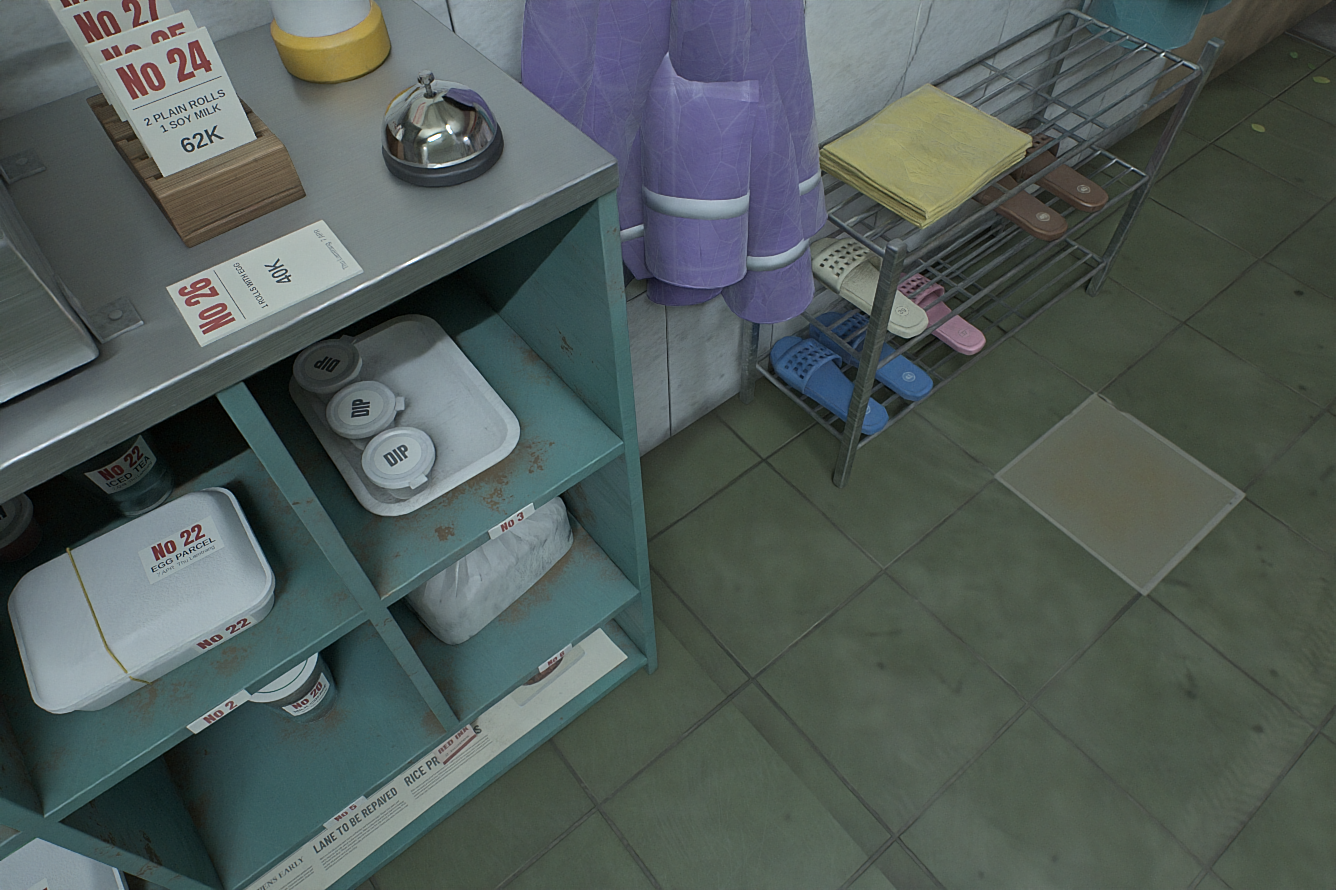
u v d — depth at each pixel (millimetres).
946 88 1515
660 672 1391
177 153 554
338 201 603
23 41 651
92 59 516
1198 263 1925
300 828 987
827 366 1608
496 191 607
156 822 889
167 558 738
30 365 480
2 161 631
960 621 1435
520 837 1250
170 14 573
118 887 911
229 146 572
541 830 1255
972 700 1357
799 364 1612
